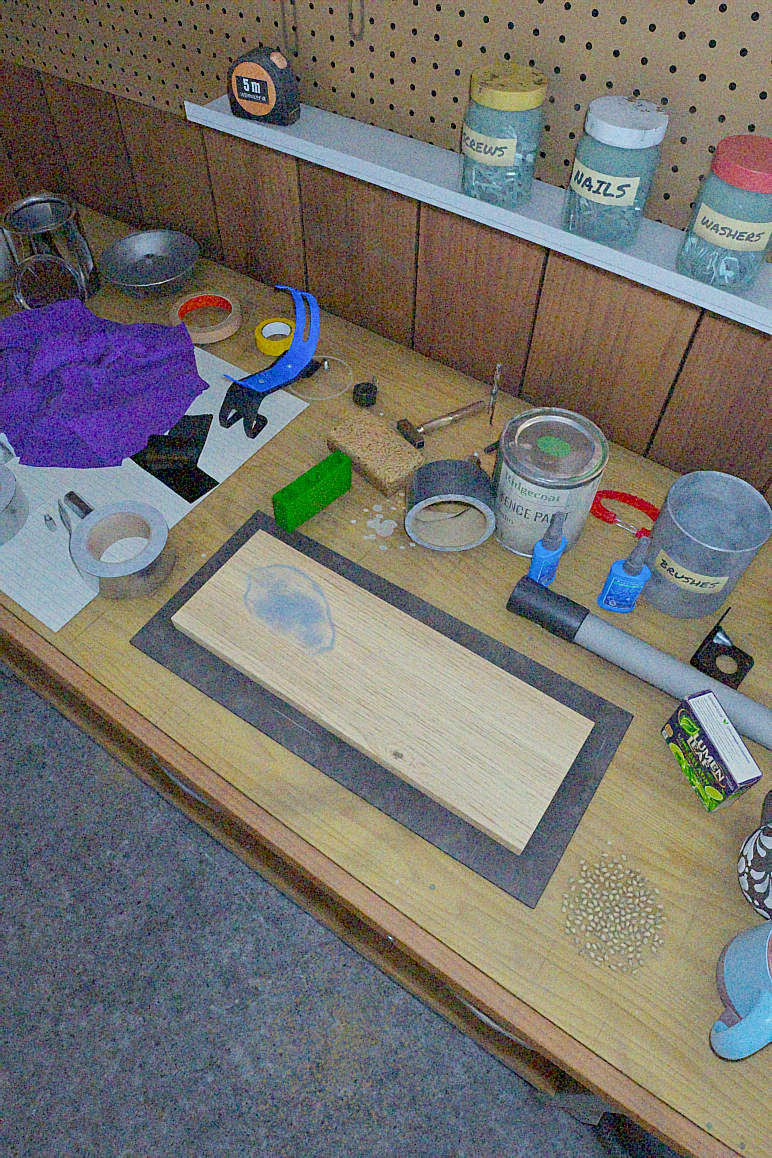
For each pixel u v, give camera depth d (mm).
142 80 940
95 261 1152
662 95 604
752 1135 518
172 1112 1248
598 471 730
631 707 719
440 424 929
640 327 797
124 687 729
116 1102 1255
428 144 764
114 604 784
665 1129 522
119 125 1065
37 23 977
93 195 1221
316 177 920
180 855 1505
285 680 709
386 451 873
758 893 580
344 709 692
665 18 563
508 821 633
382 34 711
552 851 636
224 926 1428
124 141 1084
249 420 902
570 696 721
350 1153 1217
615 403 886
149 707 717
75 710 1431
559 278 816
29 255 1005
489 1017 651
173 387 962
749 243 570
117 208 1206
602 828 651
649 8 564
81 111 1092
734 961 545
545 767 660
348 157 722
